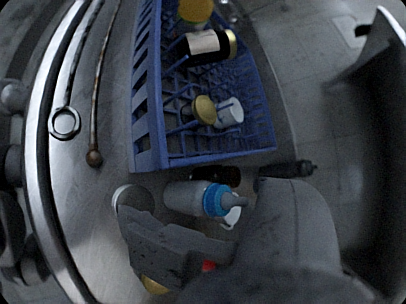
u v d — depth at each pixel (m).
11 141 0.301
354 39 0.261
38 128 0.078
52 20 0.367
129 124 0.167
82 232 0.111
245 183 0.446
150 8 0.147
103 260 0.118
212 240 0.056
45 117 0.088
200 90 0.322
